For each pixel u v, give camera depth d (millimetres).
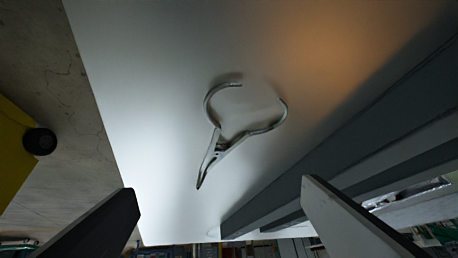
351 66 113
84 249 56
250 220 315
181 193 270
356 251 55
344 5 85
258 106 134
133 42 90
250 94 124
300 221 336
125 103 121
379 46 103
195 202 312
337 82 122
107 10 78
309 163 196
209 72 108
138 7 79
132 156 175
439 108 103
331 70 114
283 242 7150
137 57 96
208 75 109
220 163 203
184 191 264
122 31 86
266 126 155
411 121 115
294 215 320
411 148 128
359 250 54
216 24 87
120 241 75
